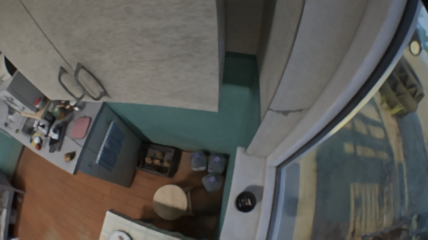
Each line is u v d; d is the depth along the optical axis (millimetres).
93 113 1162
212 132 1218
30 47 291
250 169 599
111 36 252
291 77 239
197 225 1457
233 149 1222
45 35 253
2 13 153
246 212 500
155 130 1488
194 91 351
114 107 1265
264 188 543
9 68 498
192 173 1714
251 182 576
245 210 530
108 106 1264
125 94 435
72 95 430
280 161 478
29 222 1768
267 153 573
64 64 353
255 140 505
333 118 213
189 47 246
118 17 211
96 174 1212
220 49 253
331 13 103
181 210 1154
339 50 140
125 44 266
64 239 1577
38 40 267
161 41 247
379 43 56
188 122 1174
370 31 63
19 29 221
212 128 1159
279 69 255
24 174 2272
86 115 1173
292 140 367
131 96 438
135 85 385
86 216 1697
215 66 269
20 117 1572
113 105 1236
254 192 556
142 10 195
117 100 479
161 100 420
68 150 1059
